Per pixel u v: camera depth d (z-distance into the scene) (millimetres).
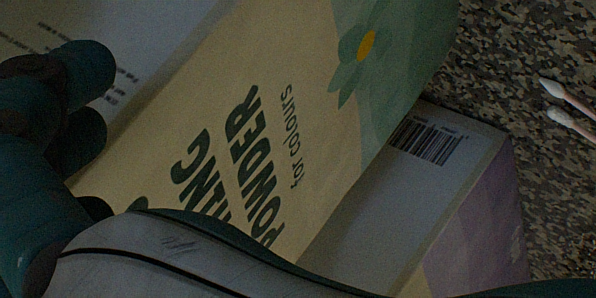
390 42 393
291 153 361
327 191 412
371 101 405
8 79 207
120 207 281
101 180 267
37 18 289
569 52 421
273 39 309
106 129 243
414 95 450
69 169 232
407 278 457
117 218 145
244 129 321
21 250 155
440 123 505
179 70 274
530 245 560
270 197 364
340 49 355
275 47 313
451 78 490
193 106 288
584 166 473
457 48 469
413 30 408
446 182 482
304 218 405
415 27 408
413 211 477
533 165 500
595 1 390
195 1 284
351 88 380
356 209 487
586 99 437
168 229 142
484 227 503
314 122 365
